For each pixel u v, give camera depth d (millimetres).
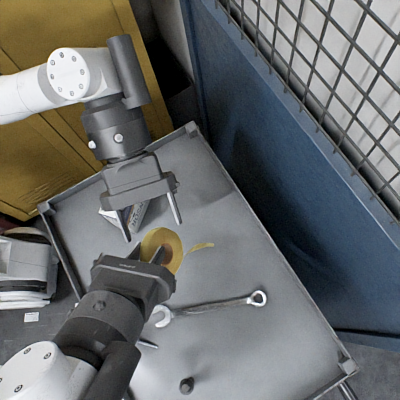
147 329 725
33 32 930
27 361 348
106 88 488
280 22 693
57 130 1266
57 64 465
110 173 532
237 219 794
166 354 707
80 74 460
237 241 777
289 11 517
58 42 992
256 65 702
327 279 1068
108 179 533
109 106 497
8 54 944
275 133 818
